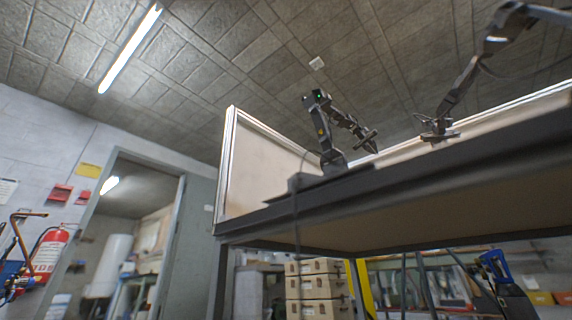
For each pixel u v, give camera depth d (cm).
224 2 162.4
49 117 233.4
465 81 79.5
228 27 178.2
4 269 122.2
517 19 65.7
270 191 126.6
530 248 522.5
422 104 265.5
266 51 198.0
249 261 335.4
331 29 183.0
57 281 196.8
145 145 300.1
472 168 41.3
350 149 347.6
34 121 223.6
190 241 289.5
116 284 504.5
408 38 192.4
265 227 71.9
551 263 495.9
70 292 485.4
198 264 285.4
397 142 335.9
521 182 53.2
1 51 189.2
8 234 185.3
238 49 195.2
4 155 200.7
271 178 131.8
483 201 65.4
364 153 360.0
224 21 174.0
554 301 474.8
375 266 320.3
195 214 309.1
